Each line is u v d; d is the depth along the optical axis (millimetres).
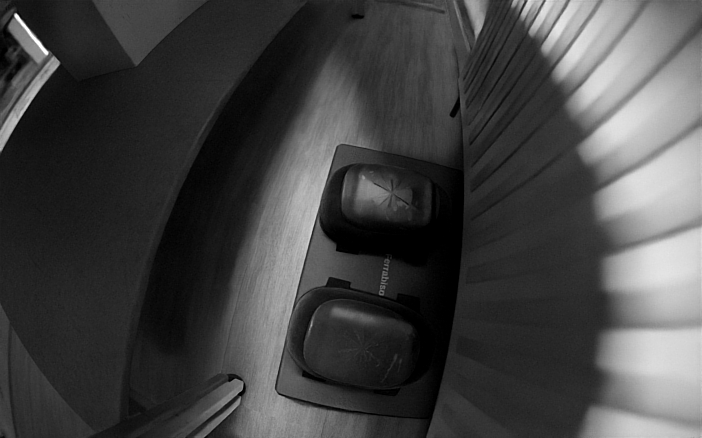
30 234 152
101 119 214
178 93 220
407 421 298
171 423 140
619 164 63
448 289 337
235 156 454
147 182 180
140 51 246
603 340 57
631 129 56
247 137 471
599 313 62
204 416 183
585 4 64
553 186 114
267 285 371
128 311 139
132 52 232
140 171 184
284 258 388
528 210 133
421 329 269
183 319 342
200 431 172
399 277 343
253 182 434
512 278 140
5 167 196
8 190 174
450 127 493
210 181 434
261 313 355
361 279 341
